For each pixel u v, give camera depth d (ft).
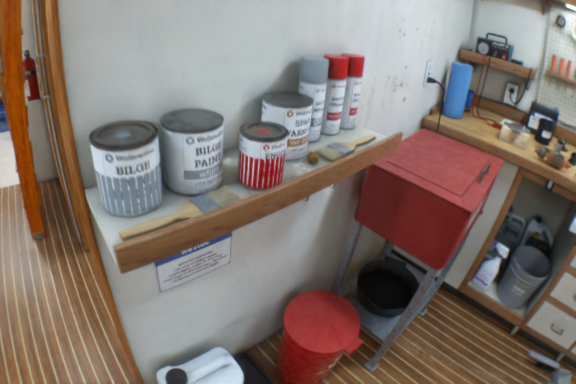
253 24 2.082
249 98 2.280
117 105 1.761
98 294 4.704
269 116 2.104
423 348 3.478
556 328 2.187
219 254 2.692
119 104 1.766
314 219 3.413
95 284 4.899
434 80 3.909
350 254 3.557
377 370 3.318
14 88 4.760
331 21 2.497
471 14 4.650
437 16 3.705
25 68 6.283
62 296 4.563
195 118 1.772
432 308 4.148
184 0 1.763
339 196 3.562
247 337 3.680
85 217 1.833
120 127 1.666
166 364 2.946
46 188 7.565
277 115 2.056
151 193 1.590
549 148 3.229
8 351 3.374
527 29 3.803
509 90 4.201
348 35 2.680
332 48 2.611
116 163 1.444
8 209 6.603
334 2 2.445
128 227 1.499
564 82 3.295
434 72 4.152
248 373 3.420
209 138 1.662
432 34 3.746
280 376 3.424
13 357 3.303
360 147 2.362
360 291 3.742
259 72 2.250
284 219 3.066
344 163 1.990
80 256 5.493
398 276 4.059
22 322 3.928
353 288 4.075
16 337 3.643
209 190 1.787
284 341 3.202
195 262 2.559
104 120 1.747
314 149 2.332
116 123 1.682
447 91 4.392
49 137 7.617
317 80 2.242
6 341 3.527
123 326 2.380
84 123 1.687
